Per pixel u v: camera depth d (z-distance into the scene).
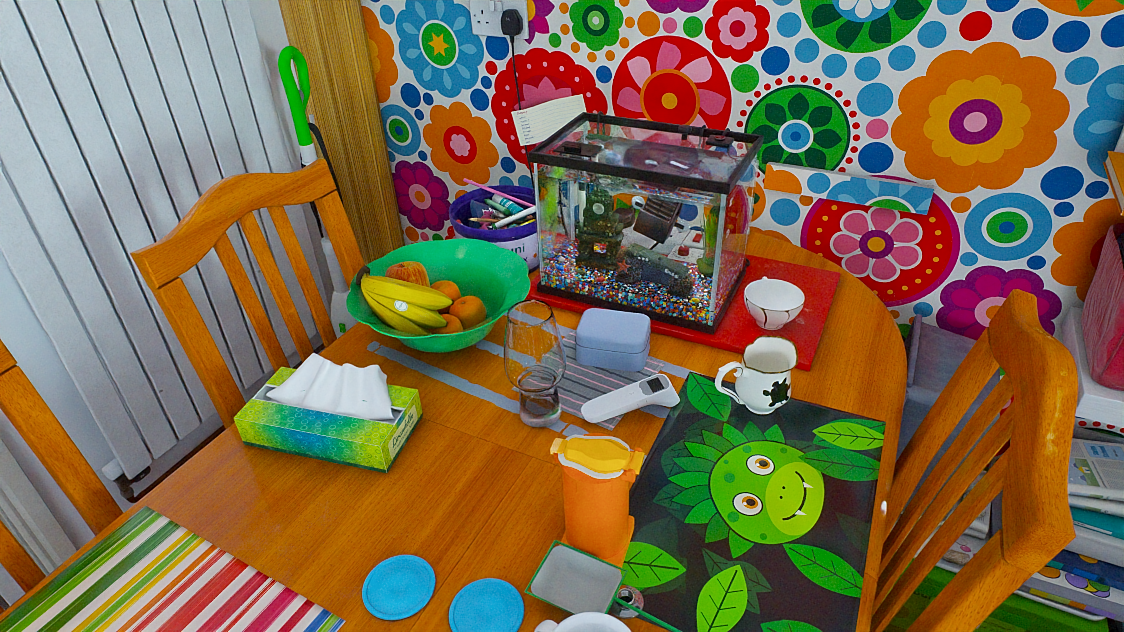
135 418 1.589
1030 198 1.276
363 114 1.842
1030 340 0.737
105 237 1.431
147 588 0.821
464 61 1.670
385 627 0.771
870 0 1.227
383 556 0.848
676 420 1.020
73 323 1.412
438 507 0.906
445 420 1.040
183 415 1.704
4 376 0.884
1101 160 1.195
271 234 1.822
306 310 2.001
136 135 1.440
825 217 1.470
